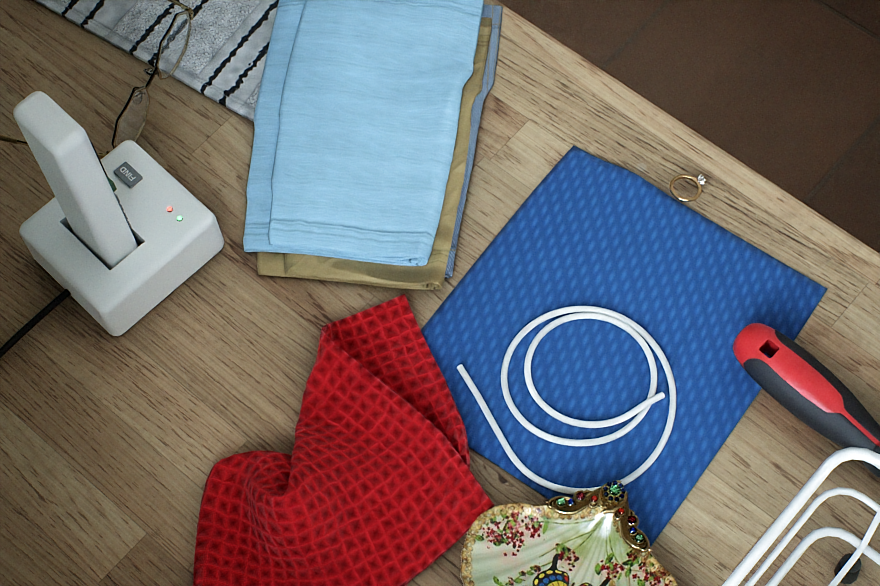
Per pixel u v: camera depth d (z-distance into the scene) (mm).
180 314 1083
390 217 1084
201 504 1010
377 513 1000
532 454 1019
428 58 1141
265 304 1082
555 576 980
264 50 1171
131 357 1071
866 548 953
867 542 943
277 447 1035
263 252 1095
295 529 971
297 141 1118
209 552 993
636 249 1080
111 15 1195
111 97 1166
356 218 1086
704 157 1110
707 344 1045
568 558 986
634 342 1050
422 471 1009
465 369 1049
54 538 1018
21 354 1078
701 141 1116
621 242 1083
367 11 1159
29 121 953
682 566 982
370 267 1078
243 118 1150
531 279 1075
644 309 1060
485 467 1019
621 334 1053
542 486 1009
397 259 1073
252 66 1165
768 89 2212
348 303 1078
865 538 941
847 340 1041
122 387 1062
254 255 1099
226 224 1112
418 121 1116
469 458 1005
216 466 1015
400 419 1024
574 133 1126
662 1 2291
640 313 1059
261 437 1039
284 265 1086
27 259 1110
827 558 978
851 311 1050
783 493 998
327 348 1037
